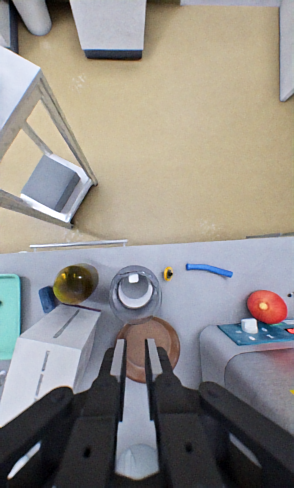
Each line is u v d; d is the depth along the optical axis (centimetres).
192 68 141.0
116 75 137.0
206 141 137.9
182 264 39.3
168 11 142.8
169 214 132.8
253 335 31.6
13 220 126.1
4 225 125.5
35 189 103.5
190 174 135.6
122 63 137.9
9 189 127.2
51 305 35.7
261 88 143.4
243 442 5.3
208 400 6.5
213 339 32.9
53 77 134.1
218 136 138.8
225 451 6.1
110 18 109.9
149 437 36.8
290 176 140.2
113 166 132.6
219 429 6.2
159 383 7.3
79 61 136.0
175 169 135.2
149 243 130.6
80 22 110.9
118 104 135.7
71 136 75.0
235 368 25.4
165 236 131.6
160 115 137.1
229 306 39.4
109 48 126.2
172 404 6.3
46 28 133.0
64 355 22.5
